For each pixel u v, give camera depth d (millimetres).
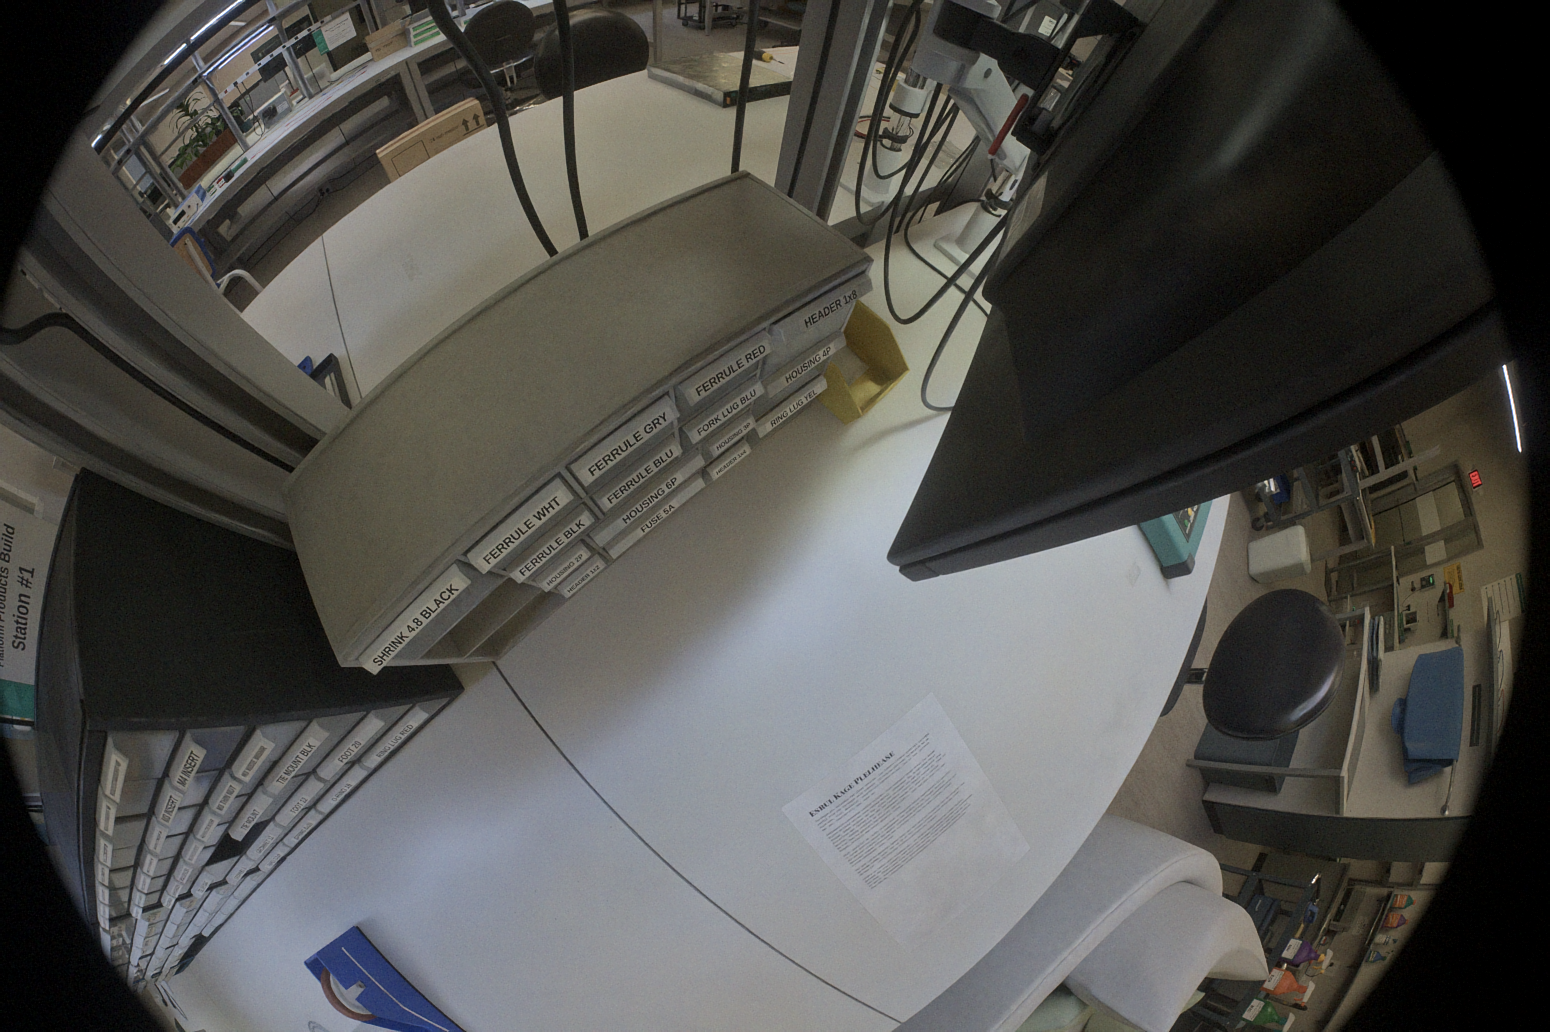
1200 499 65
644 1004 301
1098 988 319
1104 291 91
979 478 153
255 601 171
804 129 328
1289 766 752
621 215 595
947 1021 452
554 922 327
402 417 224
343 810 319
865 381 538
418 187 607
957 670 454
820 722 427
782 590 461
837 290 291
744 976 329
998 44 122
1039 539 119
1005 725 440
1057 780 423
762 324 266
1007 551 136
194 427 135
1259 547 1492
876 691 441
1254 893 501
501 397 234
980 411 189
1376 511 1453
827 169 394
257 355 154
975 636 467
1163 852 523
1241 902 498
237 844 155
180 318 76
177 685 77
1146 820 1137
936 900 372
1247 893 504
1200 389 57
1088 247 95
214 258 1176
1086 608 492
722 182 302
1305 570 1157
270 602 187
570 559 332
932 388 553
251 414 171
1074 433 102
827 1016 311
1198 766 1137
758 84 726
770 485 491
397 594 193
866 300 585
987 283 153
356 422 219
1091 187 88
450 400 230
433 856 328
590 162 639
